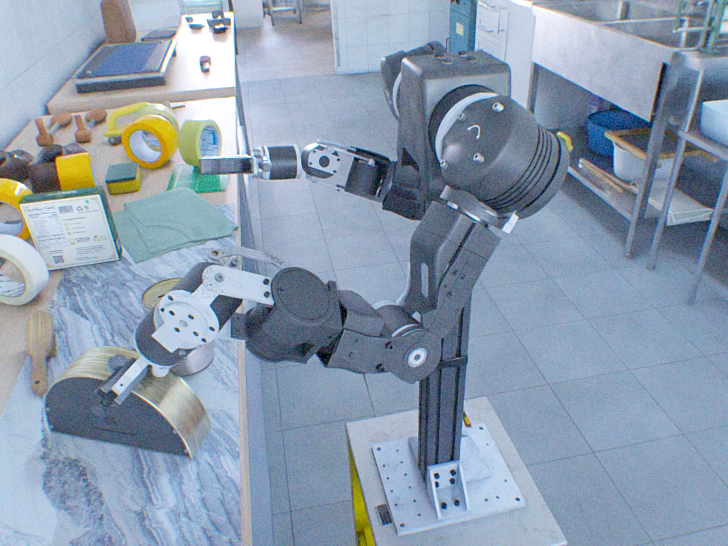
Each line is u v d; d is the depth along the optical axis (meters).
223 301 0.511
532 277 2.534
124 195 1.280
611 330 2.210
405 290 0.658
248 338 0.568
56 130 1.688
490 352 2.132
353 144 3.986
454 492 1.068
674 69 2.182
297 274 0.555
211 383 0.764
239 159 0.930
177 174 1.360
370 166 0.970
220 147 1.410
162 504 0.611
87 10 2.636
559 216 2.997
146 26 3.130
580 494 1.615
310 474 1.709
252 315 0.566
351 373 2.067
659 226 2.436
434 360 0.614
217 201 1.234
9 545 0.575
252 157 0.908
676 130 3.056
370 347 0.573
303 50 6.578
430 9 5.423
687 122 2.193
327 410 1.922
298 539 1.534
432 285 0.603
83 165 1.161
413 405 1.926
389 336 0.585
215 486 0.628
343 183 3.446
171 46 2.353
